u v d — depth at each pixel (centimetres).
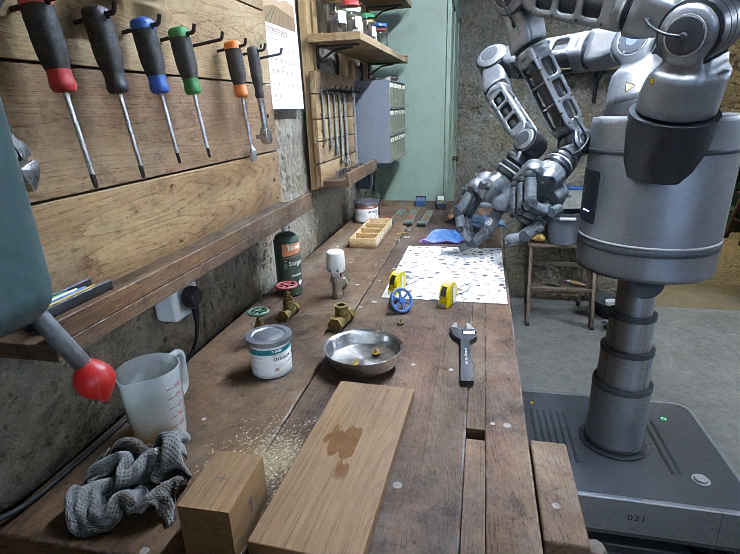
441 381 87.0
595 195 130.6
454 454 68.8
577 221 295.6
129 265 74.5
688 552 139.9
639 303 139.7
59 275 62.3
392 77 217.4
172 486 61.1
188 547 54.2
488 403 80.2
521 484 63.1
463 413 77.8
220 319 111.3
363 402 78.1
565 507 59.4
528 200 126.6
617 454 153.1
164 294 68.7
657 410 175.8
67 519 57.9
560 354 273.6
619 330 144.1
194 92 80.3
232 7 101.1
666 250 121.8
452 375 88.8
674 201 117.9
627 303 141.5
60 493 64.5
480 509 59.5
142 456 64.2
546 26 294.9
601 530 142.5
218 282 111.2
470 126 322.9
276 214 105.1
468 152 328.5
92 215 67.1
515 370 89.8
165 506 58.9
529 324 311.6
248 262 123.9
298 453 67.2
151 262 79.4
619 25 112.0
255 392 85.6
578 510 58.9
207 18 92.4
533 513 58.7
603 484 142.9
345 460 65.4
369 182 223.3
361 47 164.8
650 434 163.2
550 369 258.6
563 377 250.8
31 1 52.5
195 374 92.2
